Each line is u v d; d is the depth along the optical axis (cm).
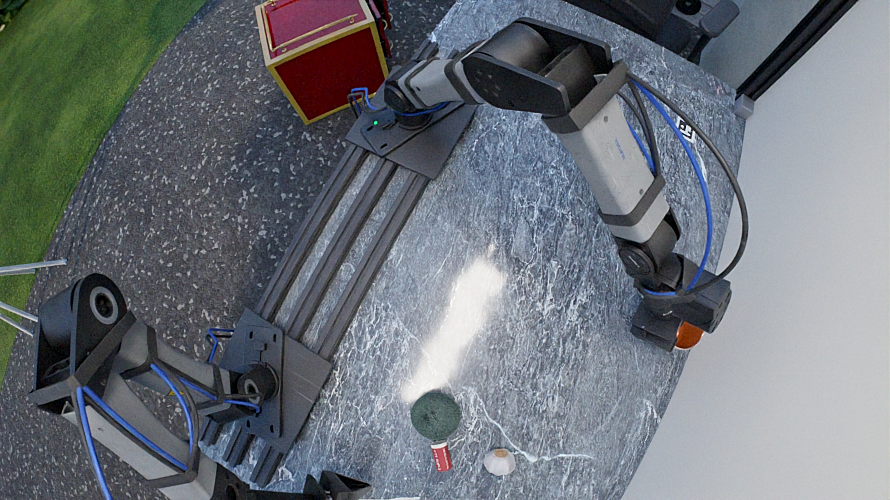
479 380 62.4
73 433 129.4
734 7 92.6
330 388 62.5
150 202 159.6
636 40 79.4
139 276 150.3
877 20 31.7
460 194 70.5
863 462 19.0
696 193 69.6
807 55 51.7
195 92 175.0
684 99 75.2
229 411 44.9
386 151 68.0
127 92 179.2
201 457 32.6
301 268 67.9
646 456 56.8
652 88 29.4
